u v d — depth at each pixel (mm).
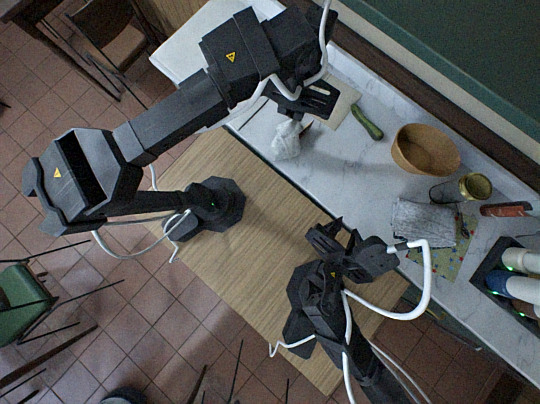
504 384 1345
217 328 1437
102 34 989
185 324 1443
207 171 647
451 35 312
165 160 1608
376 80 623
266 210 629
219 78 173
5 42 1762
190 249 614
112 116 1662
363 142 656
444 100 556
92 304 1464
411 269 601
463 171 641
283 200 633
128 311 1456
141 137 189
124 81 1705
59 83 1705
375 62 601
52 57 1739
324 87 284
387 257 241
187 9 1109
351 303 590
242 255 610
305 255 609
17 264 1082
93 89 1695
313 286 315
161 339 1430
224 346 1423
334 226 346
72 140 201
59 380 1398
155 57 694
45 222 192
